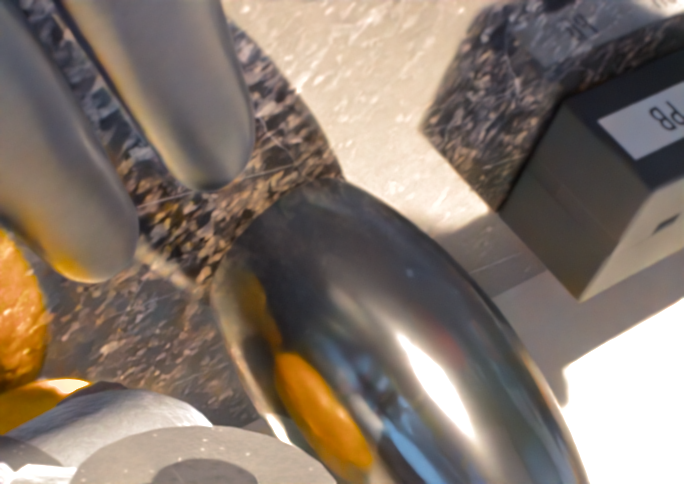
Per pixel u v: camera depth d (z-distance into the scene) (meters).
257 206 0.361
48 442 0.164
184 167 0.310
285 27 0.311
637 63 0.446
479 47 0.373
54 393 0.328
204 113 0.298
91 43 0.262
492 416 0.342
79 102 0.285
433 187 0.418
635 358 0.530
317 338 0.347
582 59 0.418
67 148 0.277
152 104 0.285
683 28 0.448
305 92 0.336
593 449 0.503
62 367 0.358
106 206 0.300
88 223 0.300
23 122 0.262
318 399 0.348
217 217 0.352
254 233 0.360
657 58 0.453
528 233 0.456
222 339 0.404
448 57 0.367
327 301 0.347
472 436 0.340
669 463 0.510
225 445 0.139
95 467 0.134
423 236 0.364
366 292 0.346
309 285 0.349
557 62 0.409
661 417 0.519
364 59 0.342
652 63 0.450
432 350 0.343
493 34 0.373
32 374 0.352
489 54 0.380
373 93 0.356
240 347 0.364
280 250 0.355
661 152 0.430
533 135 0.436
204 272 0.369
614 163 0.426
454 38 0.361
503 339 0.353
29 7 0.256
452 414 0.340
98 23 0.257
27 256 0.313
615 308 0.540
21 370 0.347
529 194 0.451
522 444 0.343
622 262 0.449
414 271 0.351
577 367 0.520
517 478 0.341
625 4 0.409
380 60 0.347
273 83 0.324
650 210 0.429
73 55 0.274
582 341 0.527
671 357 0.536
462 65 0.375
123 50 0.267
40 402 0.325
